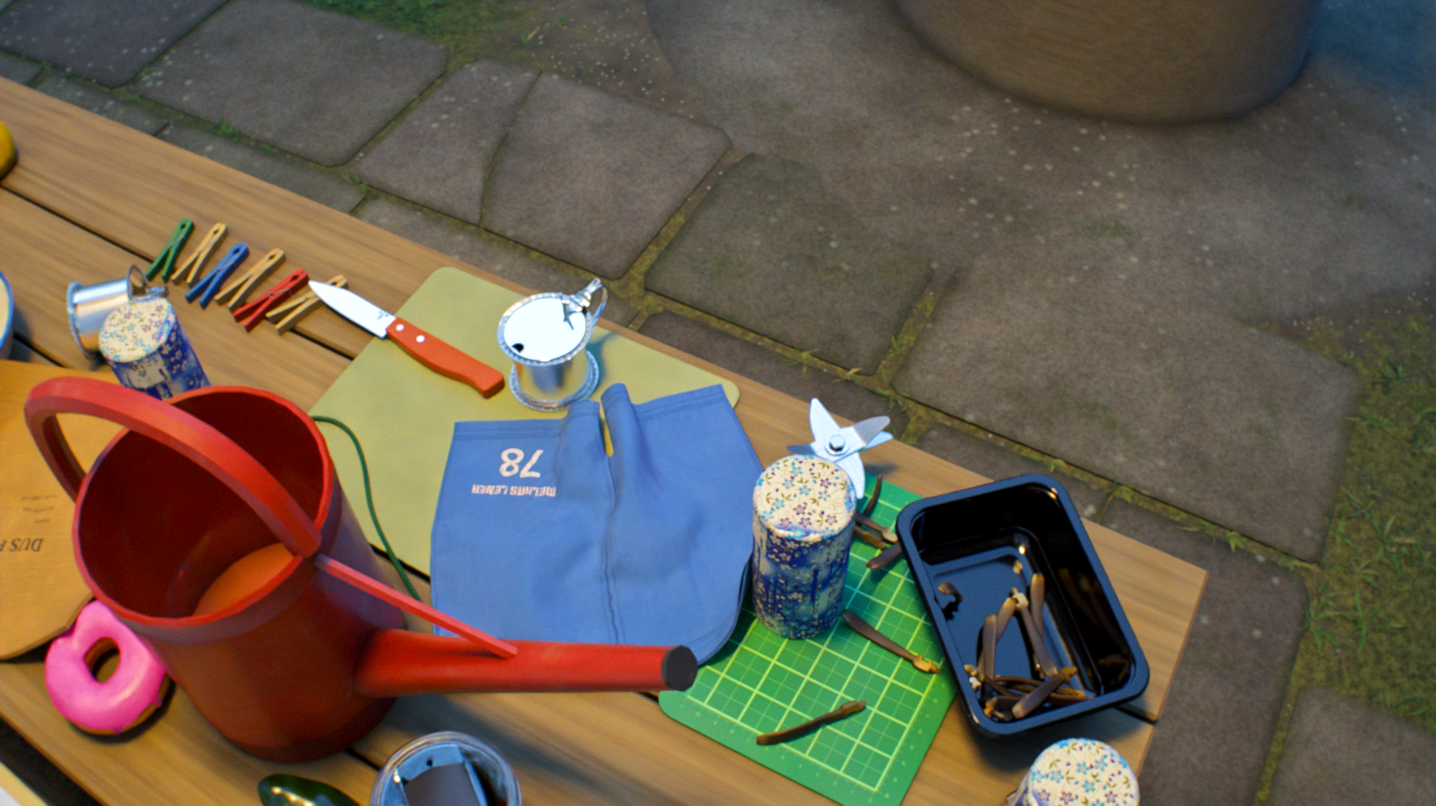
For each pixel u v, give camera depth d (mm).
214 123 2441
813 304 2086
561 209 2237
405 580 853
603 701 801
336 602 685
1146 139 2355
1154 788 1551
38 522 881
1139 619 831
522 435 927
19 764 1263
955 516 830
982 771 766
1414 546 1771
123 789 754
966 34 2419
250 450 749
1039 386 1970
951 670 746
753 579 807
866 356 2016
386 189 2289
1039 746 776
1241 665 1657
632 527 853
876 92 2438
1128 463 1875
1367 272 2134
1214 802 1533
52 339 1006
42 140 1185
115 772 761
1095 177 2282
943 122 2379
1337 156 2339
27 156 1170
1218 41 2214
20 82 2590
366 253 1059
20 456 918
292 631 657
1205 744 1586
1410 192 2278
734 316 2072
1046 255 2153
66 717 757
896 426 1930
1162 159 2318
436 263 1049
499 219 2223
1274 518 1807
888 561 846
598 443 896
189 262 1045
